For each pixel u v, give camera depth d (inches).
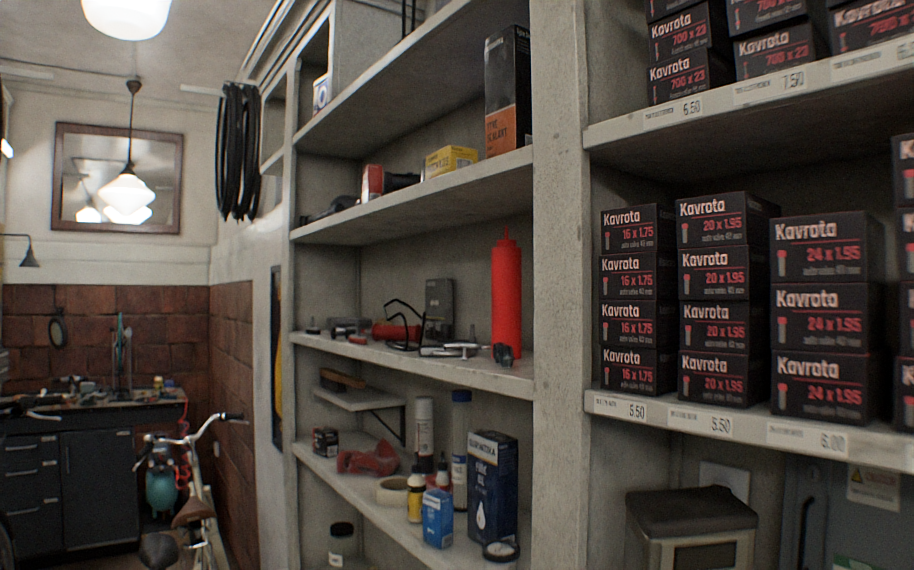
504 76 29.58
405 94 46.78
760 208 18.70
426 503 36.03
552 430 24.91
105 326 147.97
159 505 138.51
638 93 28.82
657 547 20.21
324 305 66.35
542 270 25.65
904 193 13.26
